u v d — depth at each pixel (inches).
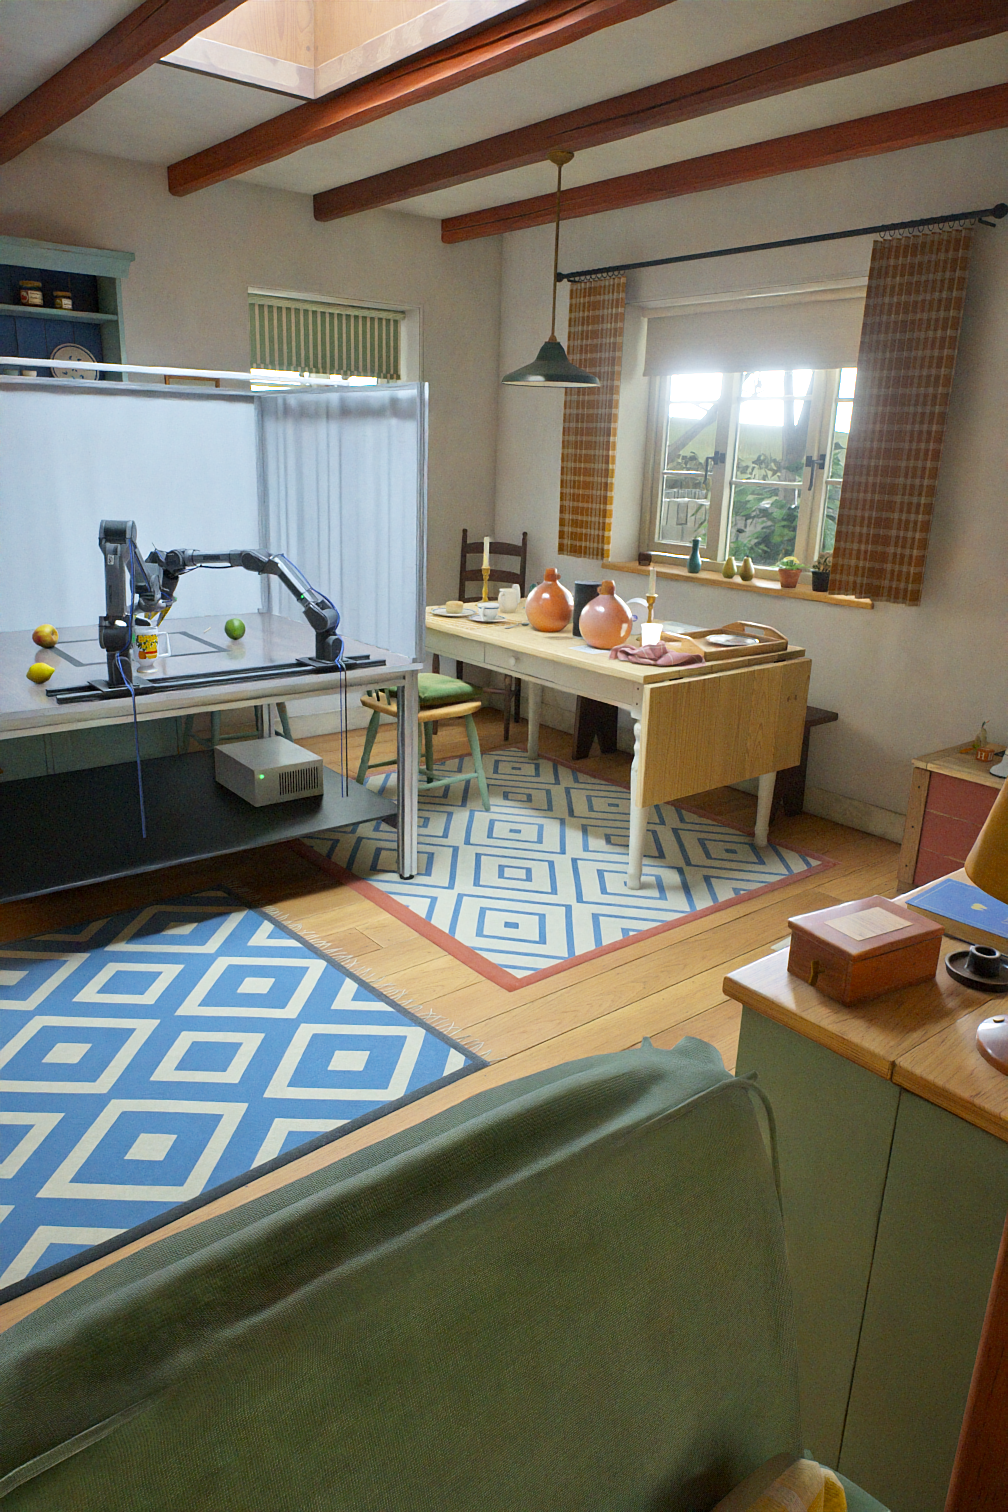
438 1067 96.39
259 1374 18.92
